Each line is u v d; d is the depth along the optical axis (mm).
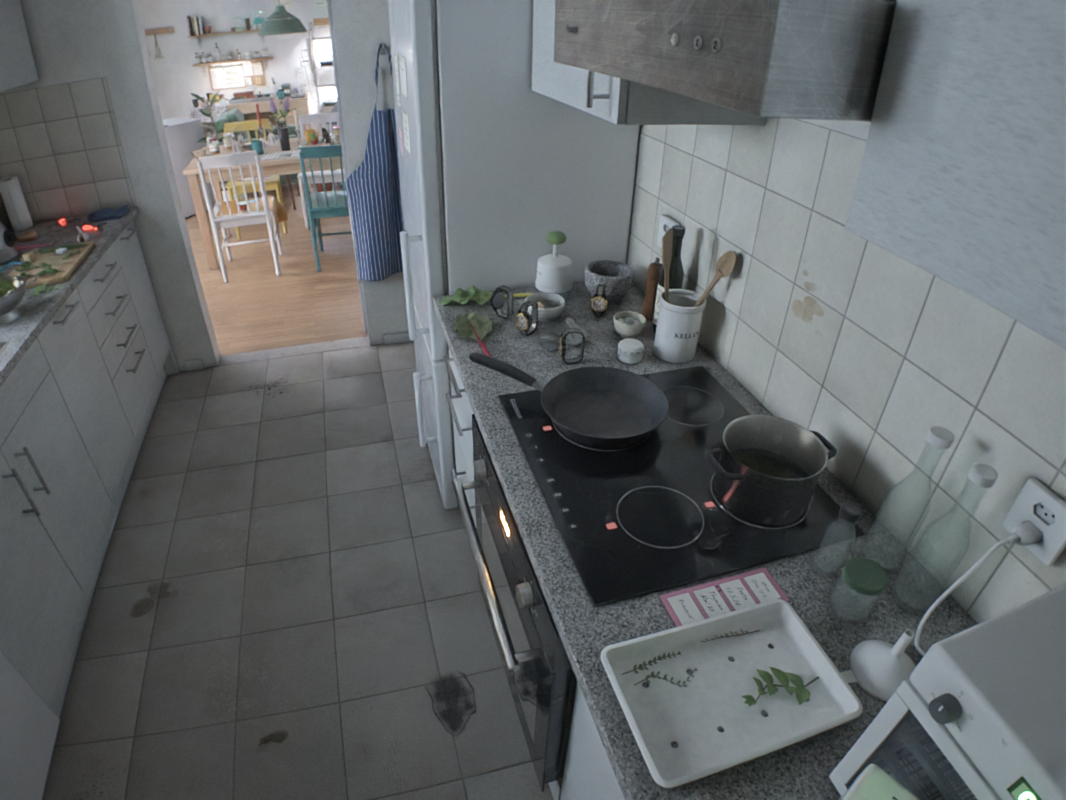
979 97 434
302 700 1674
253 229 5120
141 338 2650
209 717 1610
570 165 1682
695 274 1530
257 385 3054
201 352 3142
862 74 527
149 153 2550
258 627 1874
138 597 1944
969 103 444
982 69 425
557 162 1667
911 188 521
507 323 1644
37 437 1644
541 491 1093
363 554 2145
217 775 1474
